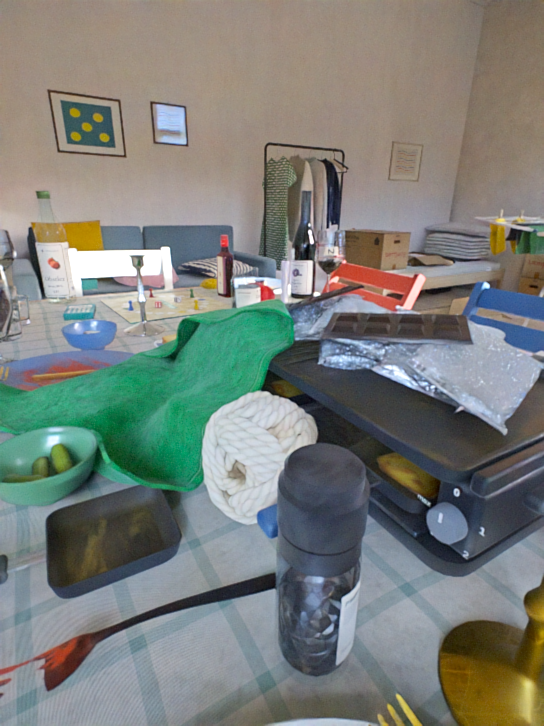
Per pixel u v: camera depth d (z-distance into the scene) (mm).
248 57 3593
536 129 4472
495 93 4768
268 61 3689
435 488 338
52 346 786
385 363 364
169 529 339
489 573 312
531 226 2123
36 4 2810
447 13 4492
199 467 399
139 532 342
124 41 3114
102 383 549
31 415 479
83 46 3001
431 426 330
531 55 4403
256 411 331
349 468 206
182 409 428
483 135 4960
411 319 392
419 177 5026
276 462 311
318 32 3838
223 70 3523
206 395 454
